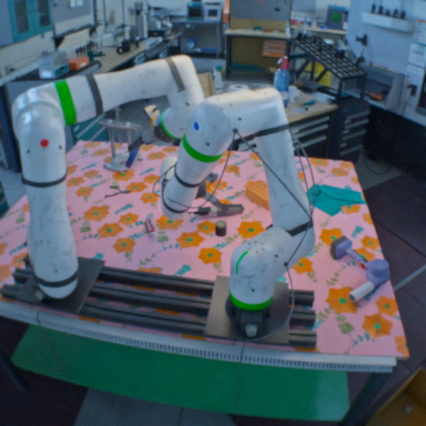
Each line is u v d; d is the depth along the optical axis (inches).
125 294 45.36
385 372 42.35
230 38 263.87
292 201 40.57
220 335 40.41
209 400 58.93
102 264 49.43
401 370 71.60
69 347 66.25
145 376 62.37
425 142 132.48
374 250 55.95
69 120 35.30
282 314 43.12
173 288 47.92
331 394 59.68
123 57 168.49
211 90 107.64
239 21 258.39
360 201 67.21
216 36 338.81
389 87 137.03
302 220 41.06
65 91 33.87
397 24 116.57
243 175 74.87
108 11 202.69
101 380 60.87
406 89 131.31
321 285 49.65
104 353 65.89
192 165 38.97
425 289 92.17
